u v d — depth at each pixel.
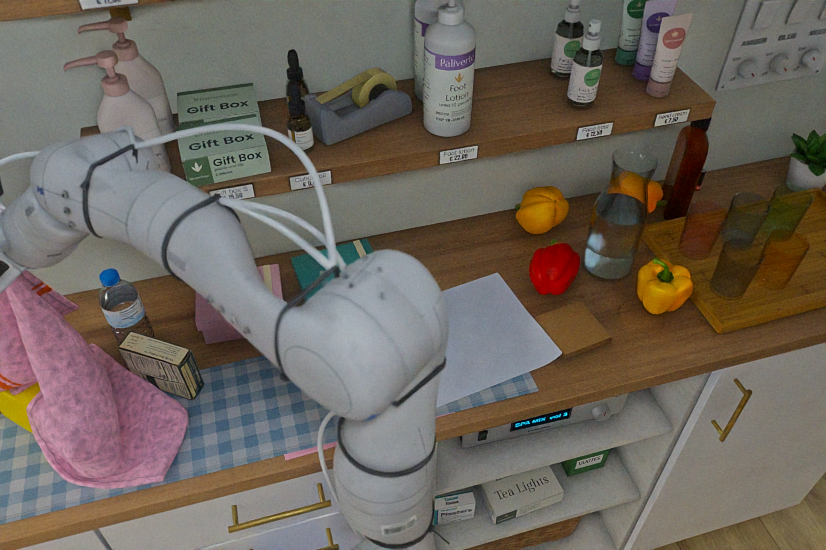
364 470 0.584
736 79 1.319
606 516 1.746
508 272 1.272
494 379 1.102
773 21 1.248
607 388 1.093
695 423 1.293
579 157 1.359
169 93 1.038
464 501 1.454
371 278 0.477
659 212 1.390
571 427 1.346
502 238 1.336
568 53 1.091
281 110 1.064
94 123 1.037
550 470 1.539
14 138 1.019
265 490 1.034
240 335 1.157
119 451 0.953
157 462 0.985
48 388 0.887
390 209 1.315
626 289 1.242
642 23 1.066
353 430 0.599
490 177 1.330
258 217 0.530
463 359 1.130
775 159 1.514
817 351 1.229
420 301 0.477
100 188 0.573
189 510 1.014
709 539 1.846
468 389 1.089
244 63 1.038
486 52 1.140
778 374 1.249
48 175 0.585
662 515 1.579
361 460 0.592
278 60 1.050
